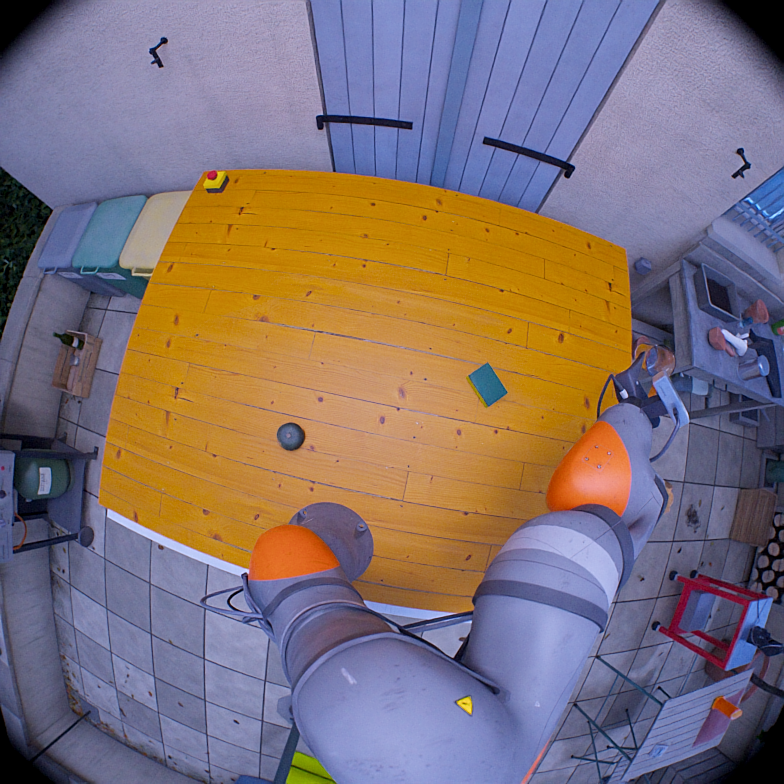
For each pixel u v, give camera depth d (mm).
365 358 969
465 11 482
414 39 608
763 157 476
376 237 1027
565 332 991
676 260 1177
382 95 841
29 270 1333
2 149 776
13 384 1297
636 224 1090
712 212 809
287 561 451
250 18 529
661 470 1748
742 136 467
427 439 938
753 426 1737
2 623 980
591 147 825
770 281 925
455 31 559
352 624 253
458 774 110
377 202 1049
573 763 1375
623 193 963
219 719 1450
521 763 136
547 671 197
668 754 779
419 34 589
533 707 179
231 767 1359
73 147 936
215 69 707
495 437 941
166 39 540
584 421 950
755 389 974
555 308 1002
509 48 572
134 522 882
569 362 977
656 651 1539
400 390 957
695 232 956
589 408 956
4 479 916
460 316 991
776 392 972
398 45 636
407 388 958
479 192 1246
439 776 108
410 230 1033
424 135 998
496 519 907
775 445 1569
